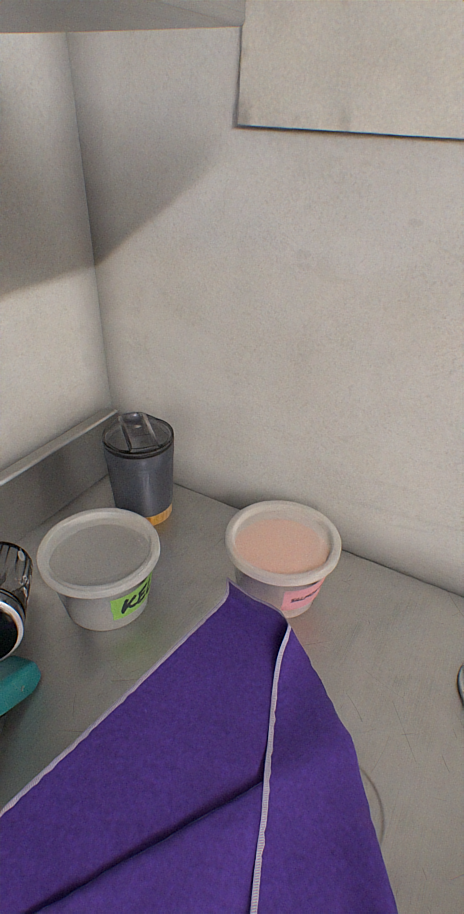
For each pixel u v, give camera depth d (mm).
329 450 574
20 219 505
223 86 437
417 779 405
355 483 579
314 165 432
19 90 463
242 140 451
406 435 516
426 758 418
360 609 543
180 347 607
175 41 439
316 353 521
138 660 485
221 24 259
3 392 555
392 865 358
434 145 383
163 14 237
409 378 485
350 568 591
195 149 477
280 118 423
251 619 525
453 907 341
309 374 538
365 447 548
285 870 350
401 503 561
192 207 508
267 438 611
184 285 560
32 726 430
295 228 467
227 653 493
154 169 508
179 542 618
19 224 505
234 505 700
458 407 475
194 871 343
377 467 553
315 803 384
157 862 346
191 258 538
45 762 407
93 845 361
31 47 460
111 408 700
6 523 583
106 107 501
